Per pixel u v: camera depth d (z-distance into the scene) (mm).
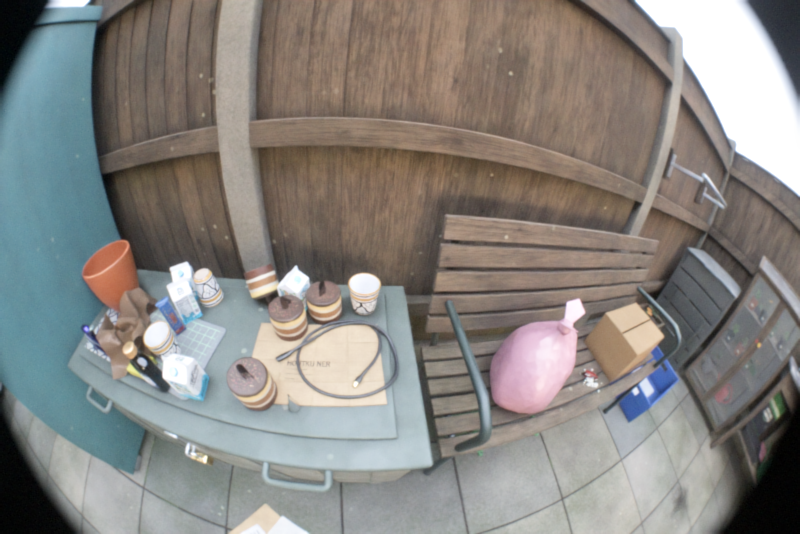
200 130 471
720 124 460
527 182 705
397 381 485
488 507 553
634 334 599
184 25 305
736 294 463
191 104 457
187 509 317
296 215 701
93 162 350
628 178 712
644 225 869
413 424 404
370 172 653
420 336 1084
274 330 532
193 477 452
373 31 441
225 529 325
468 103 566
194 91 438
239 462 450
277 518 445
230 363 434
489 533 452
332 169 636
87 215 362
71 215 284
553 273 683
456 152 597
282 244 748
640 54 399
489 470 695
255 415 354
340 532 455
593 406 544
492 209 751
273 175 621
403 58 490
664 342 1028
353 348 527
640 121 569
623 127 592
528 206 759
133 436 392
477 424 542
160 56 332
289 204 679
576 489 531
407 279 882
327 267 819
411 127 553
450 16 425
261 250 700
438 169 665
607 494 447
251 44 383
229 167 544
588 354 733
